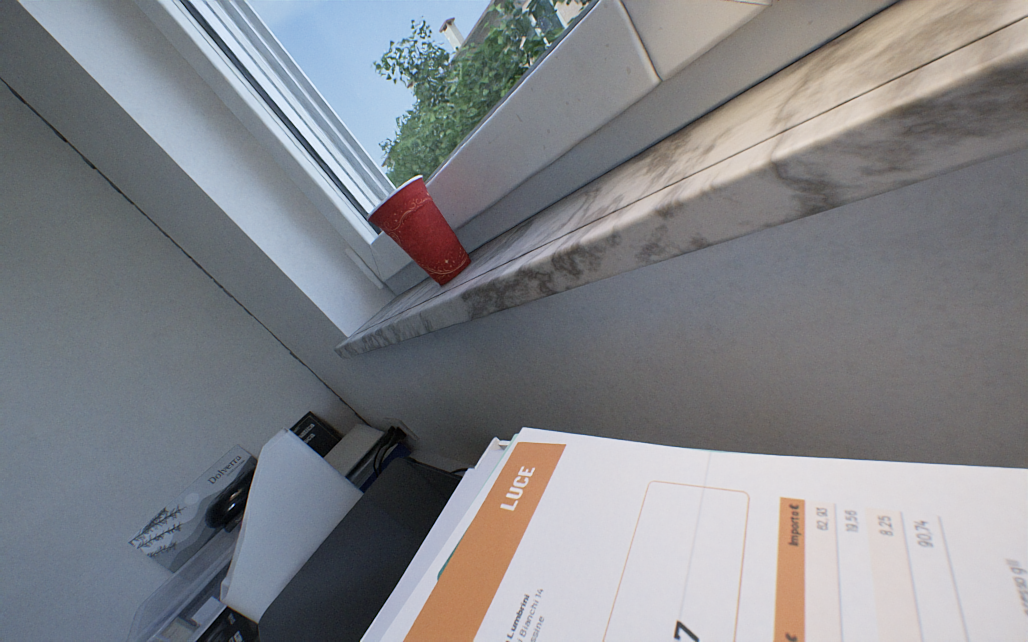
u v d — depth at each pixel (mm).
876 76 138
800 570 91
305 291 678
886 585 81
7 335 913
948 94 106
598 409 381
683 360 271
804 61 219
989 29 113
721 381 264
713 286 219
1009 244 140
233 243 719
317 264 697
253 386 1195
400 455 1063
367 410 1107
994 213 137
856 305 183
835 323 194
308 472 709
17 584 869
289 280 676
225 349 1166
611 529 129
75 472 946
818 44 221
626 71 267
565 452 173
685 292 232
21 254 945
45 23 527
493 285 288
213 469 1103
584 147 342
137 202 958
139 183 815
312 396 1292
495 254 376
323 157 618
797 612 85
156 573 1006
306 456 711
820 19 214
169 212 839
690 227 172
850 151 125
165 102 595
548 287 254
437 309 366
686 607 99
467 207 452
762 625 87
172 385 1080
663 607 102
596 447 164
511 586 135
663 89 279
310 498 705
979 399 181
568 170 366
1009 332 157
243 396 1176
